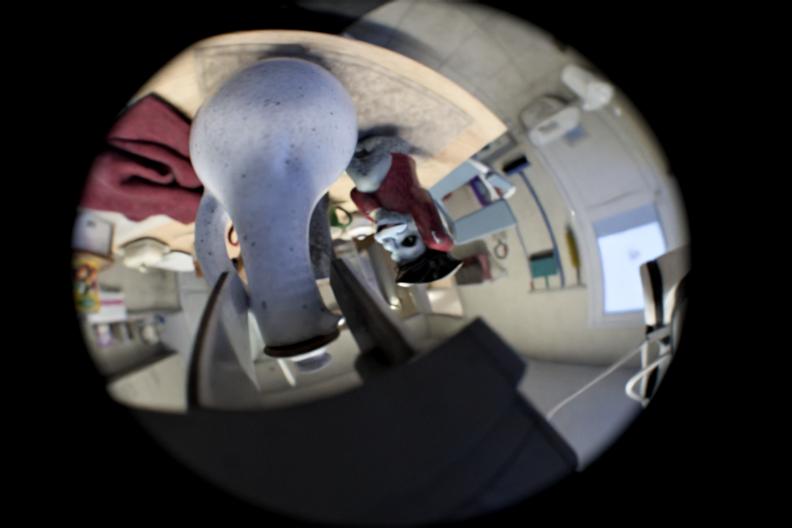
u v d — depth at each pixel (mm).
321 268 188
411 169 167
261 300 54
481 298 1692
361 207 172
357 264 2524
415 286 2845
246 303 58
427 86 99
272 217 59
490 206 520
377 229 175
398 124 168
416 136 200
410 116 152
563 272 814
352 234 498
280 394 1419
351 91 97
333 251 216
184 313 804
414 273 159
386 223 160
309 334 58
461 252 1846
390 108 134
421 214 145
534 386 698
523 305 1202
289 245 64
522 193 993
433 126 176
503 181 319
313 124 52
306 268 71
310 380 1770
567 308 777
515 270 1255
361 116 142
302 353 51
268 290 55
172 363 470
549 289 945
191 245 267
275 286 56
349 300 57
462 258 1675
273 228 59
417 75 82
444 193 661
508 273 1332
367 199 168
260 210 56
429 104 129
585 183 471
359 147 173
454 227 247
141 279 367
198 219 63
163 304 567
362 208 172
